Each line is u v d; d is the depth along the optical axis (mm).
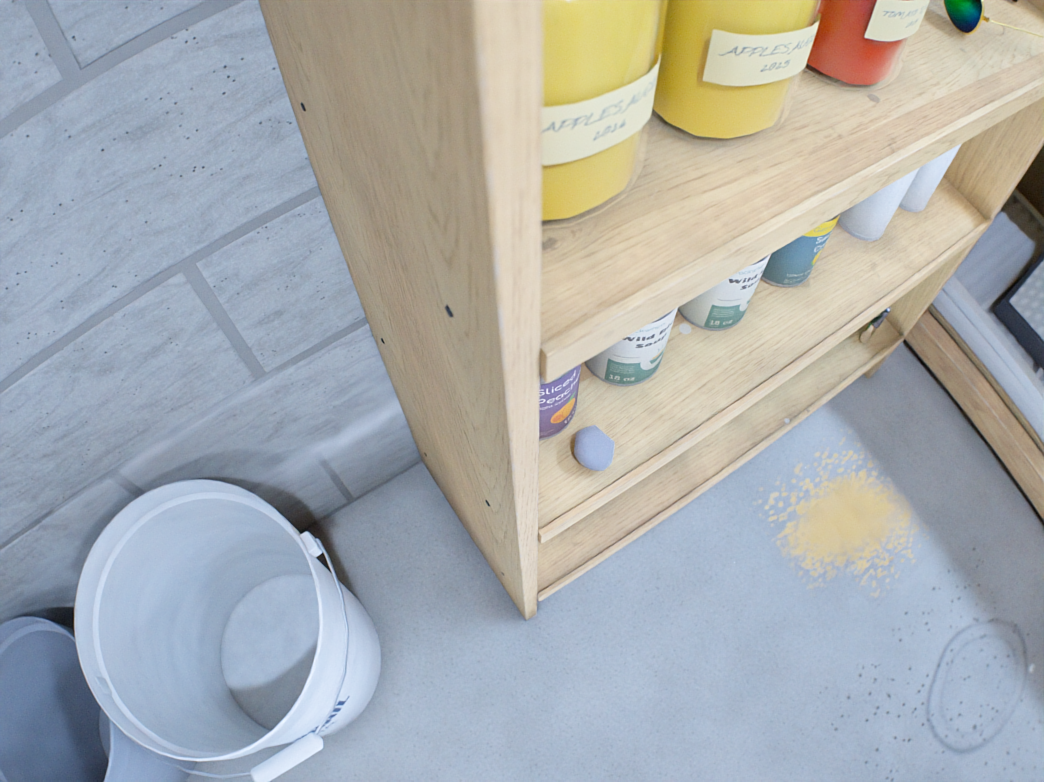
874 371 1120
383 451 990
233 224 513
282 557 929
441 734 911
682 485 913
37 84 313
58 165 367
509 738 908
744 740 895
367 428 905
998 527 1017
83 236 425
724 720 910
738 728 904
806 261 649
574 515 581
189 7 342
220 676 924
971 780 831
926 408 1120
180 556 802
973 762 844
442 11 157
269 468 843
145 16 327
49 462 574
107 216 427
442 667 954
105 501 681
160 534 743
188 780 863
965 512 1033
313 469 913
